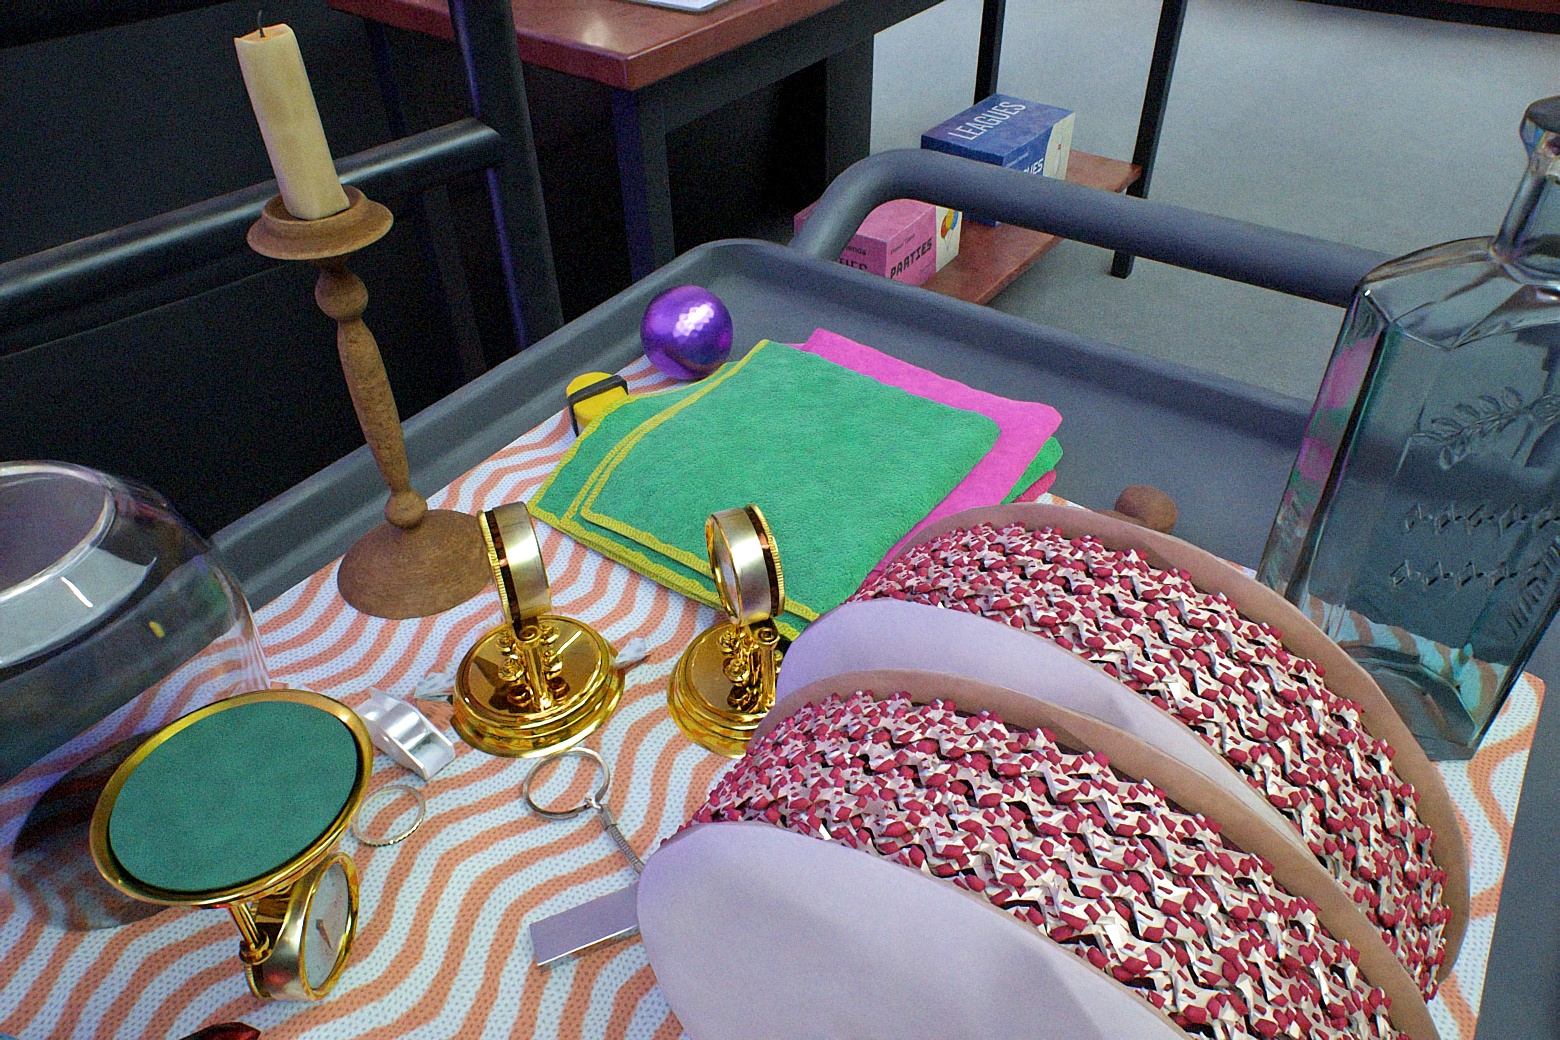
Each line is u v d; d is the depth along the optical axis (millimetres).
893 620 218
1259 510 436
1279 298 2089
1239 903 161
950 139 1835
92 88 1036
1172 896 159
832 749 188
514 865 319
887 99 2959
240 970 297
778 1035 218
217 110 1119
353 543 431
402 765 346
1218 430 474
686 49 927
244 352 1292
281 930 268
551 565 417
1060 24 3418
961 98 2951
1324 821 190
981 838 163
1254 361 1923
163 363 1230
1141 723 186
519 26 942
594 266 1721
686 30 927
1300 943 162
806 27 1085
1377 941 170
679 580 396
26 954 302
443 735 343
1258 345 1963
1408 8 3376
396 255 1370
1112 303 2091
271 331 1300
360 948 300
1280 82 2979
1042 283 2159
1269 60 3115
